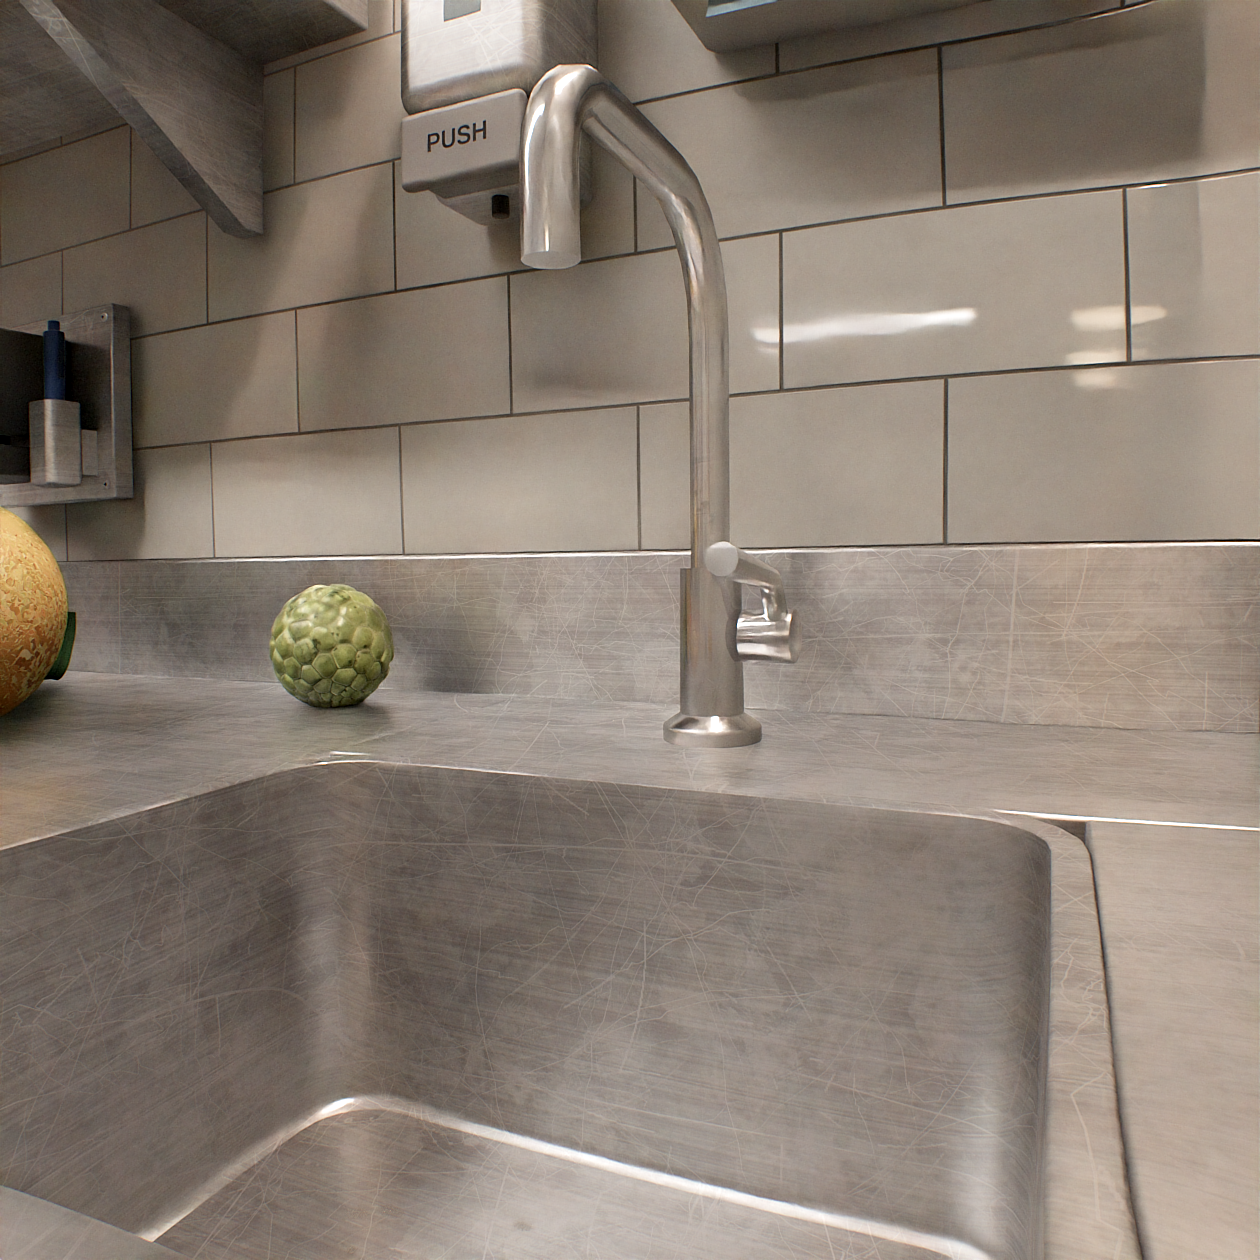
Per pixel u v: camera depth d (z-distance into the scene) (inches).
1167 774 15.73
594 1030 16.32
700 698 18.92
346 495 29.52
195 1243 14.16
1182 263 19.88
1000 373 21.59
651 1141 16.00
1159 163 19.91
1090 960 8.54
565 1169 16.16
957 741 18.95
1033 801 14.29
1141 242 20.18
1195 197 19.67
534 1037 16.83
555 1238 14.37
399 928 17.93
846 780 15.81
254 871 16.62
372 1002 18.23
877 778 15.93
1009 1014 13.17
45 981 12.90
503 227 26.66
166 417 32.56
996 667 20.92
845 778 15.95
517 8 21.89
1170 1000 7.72
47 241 34.85
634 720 21.85
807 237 23.20
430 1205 15.16
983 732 19.85
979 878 13.50
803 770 16.58
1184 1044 6.99
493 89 22.54
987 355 21.68
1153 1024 7.33
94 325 32.10
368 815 18.00
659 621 24.16
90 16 23.83
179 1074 15.02
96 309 32.02
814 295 23.22
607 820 15.97
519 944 16.84
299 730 21.29
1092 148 20.44
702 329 18.70
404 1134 17.20
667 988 15.70
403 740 19.90
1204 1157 5.68
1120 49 20.06
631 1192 15.51
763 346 23.82
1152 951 8.72
